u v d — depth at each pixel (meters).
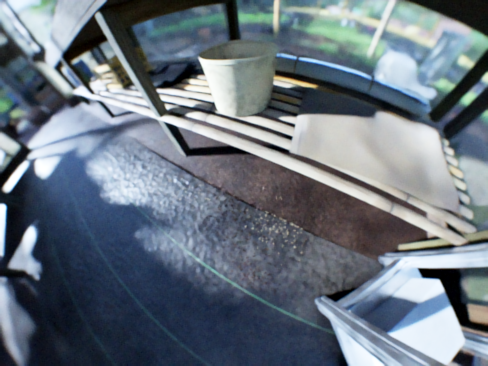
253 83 0.377
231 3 0.533
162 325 0.385
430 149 0.327
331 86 0.584
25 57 0.817
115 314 0.392
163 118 0.542
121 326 0.368
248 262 0.505
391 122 0.415
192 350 0.339
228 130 0.880
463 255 0.152
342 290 0.410
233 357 0.326
